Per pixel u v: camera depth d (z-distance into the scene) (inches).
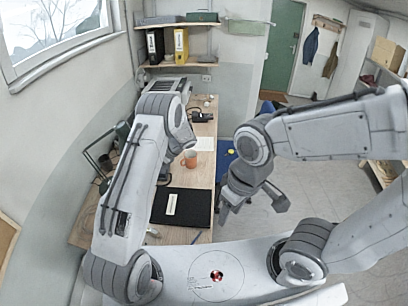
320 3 82.70
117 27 41.18
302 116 6.84
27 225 18.30
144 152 12.10
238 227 61.55
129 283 8.44
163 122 13.45
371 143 4.84
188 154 43.13
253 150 9.22
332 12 84.89
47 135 23.80
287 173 79.58
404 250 42.89
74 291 24.82
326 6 82.99
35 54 18.69
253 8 50.10
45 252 21.09
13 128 16.25
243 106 80.43
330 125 5.97
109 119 45.13
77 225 30.57
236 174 11.46
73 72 27.97
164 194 36.64
